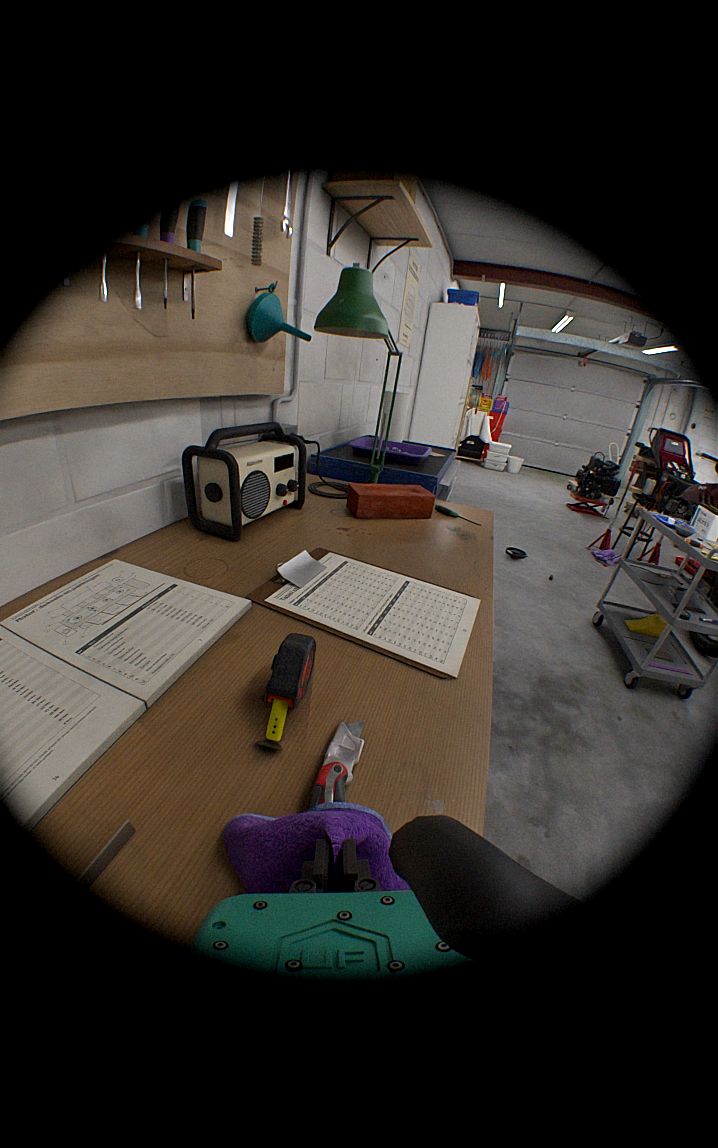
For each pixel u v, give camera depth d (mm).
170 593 520
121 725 324
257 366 838
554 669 1803
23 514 473
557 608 2344
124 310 483
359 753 328
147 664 395
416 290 2085
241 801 289
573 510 4556
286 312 876
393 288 1700
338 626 506
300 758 331
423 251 2013
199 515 821
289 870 212
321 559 680
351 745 335
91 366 469
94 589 507
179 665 400
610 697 1646
